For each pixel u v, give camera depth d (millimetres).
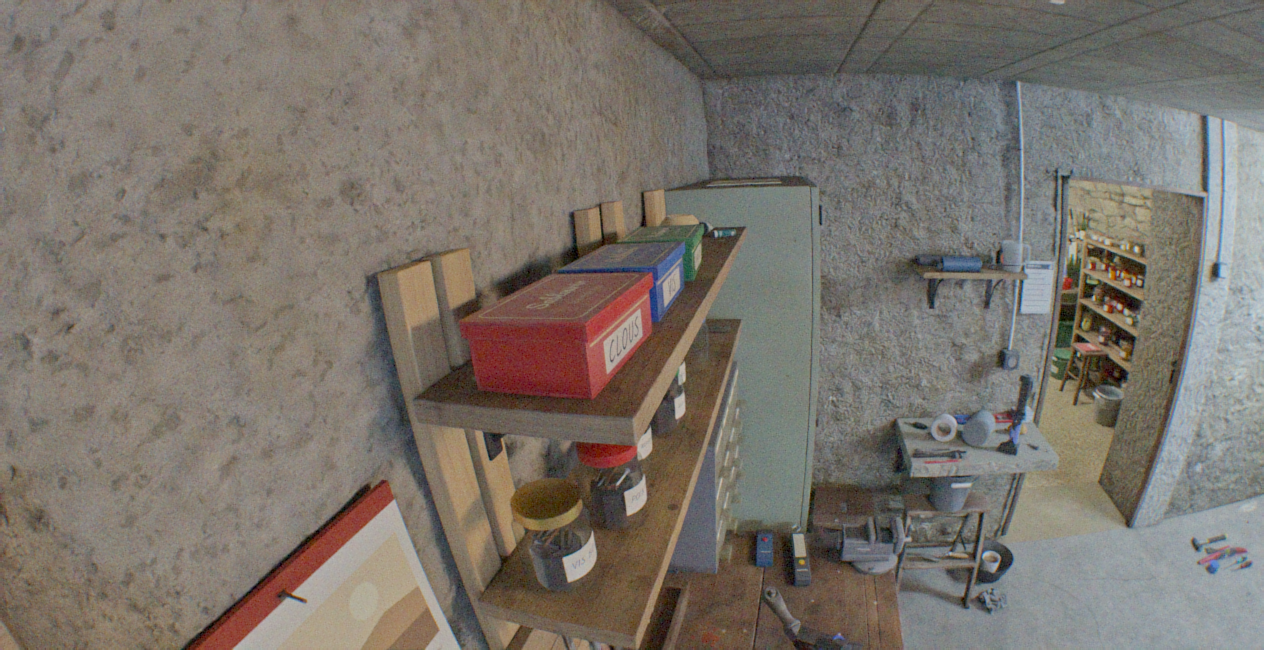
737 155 2040
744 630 1111
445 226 484
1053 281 1782
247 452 266
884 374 2137
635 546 533
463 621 491
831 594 1179
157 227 199
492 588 475
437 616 415
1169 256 1724
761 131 1985
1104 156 1552
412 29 405
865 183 1925
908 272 1983
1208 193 1337
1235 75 623
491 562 492
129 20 152
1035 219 1741
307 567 285
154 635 164
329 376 346
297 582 273
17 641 64
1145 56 807
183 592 194
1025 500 2443
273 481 280
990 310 1908
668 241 687
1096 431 2885
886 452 2236
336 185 344
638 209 1131
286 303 301
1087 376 3444
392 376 413
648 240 692
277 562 271
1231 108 952
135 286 188
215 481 235
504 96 578
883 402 2177
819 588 1209
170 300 215
